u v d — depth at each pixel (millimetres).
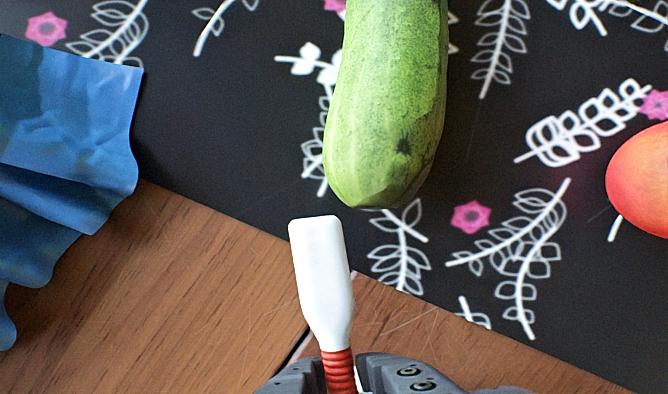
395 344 263
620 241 262
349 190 219
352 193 219
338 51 255
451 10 255
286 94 255
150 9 251
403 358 138
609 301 264
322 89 255
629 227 262
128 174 229
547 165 260
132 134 254
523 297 262
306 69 254
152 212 257
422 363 132
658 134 218
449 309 261
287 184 257
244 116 255
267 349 262
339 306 141
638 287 264
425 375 124
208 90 254
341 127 218
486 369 265
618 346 265
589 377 266
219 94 254
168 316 259
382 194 216
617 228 262
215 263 259
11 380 259
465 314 262
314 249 144
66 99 240
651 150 215
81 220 232
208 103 254
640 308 264
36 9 250
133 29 251
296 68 254
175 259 258
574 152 260
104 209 246
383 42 214
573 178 260
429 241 260
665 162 210
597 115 259
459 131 258
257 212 257
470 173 259
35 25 250
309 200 257
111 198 254
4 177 220
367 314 262
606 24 258
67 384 260
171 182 255
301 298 143
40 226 250
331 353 142
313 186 257
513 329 263
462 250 260
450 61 256
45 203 227
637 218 228
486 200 260
